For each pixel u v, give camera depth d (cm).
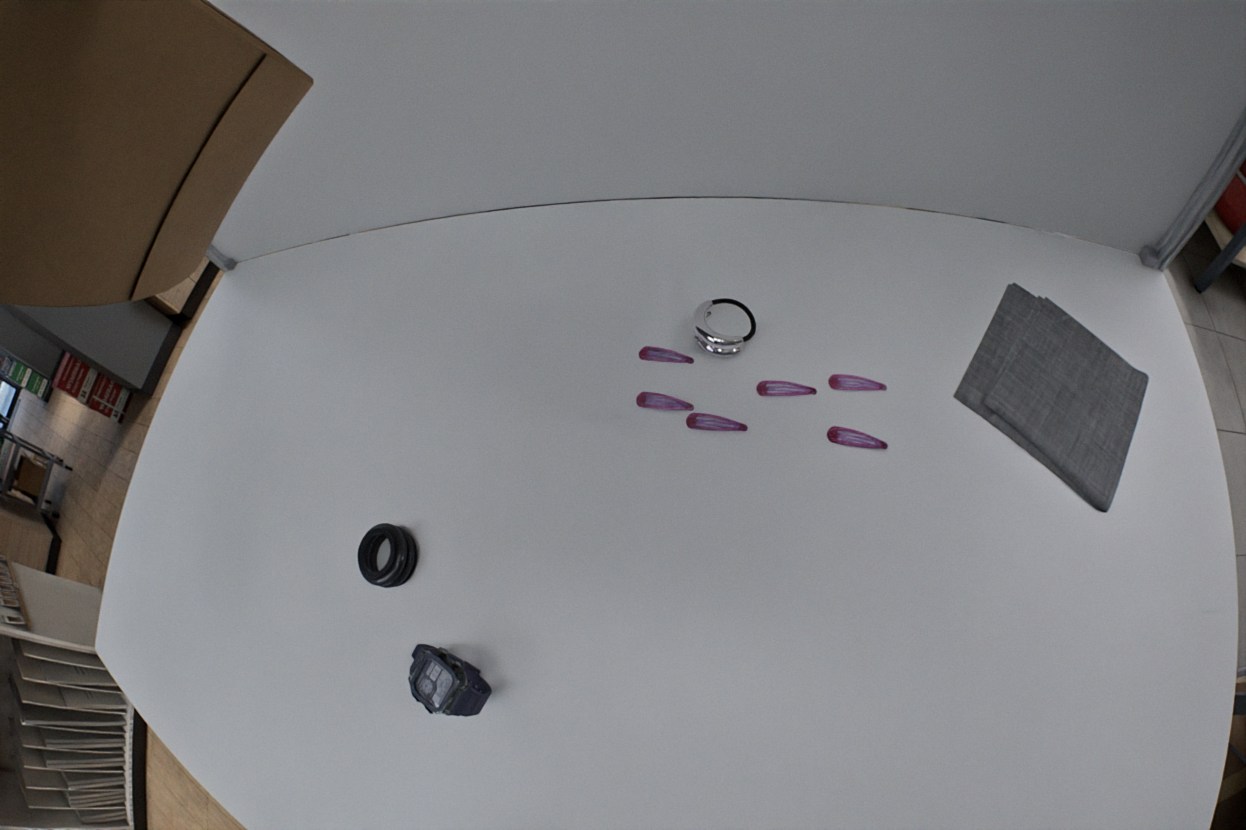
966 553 29.2
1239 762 24.1
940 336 36.3
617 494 36.9
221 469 48.8
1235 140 15.6
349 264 58.2
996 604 27.2
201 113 5.9
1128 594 23.8
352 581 38.4
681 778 27.4
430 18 30.9
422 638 35.1
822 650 29.1
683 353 40.7
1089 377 31.0
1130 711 20.0
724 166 43.8
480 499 39.1
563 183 49.5
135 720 103.4
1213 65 12.3
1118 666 22.0
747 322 40.7
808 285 41.0
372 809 29.2
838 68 31.0
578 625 33.3
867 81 31.3
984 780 22.2
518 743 30.3
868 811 23.6
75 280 5.2
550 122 41.8
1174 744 16.8
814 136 38.1
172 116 5.3
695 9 29.0
